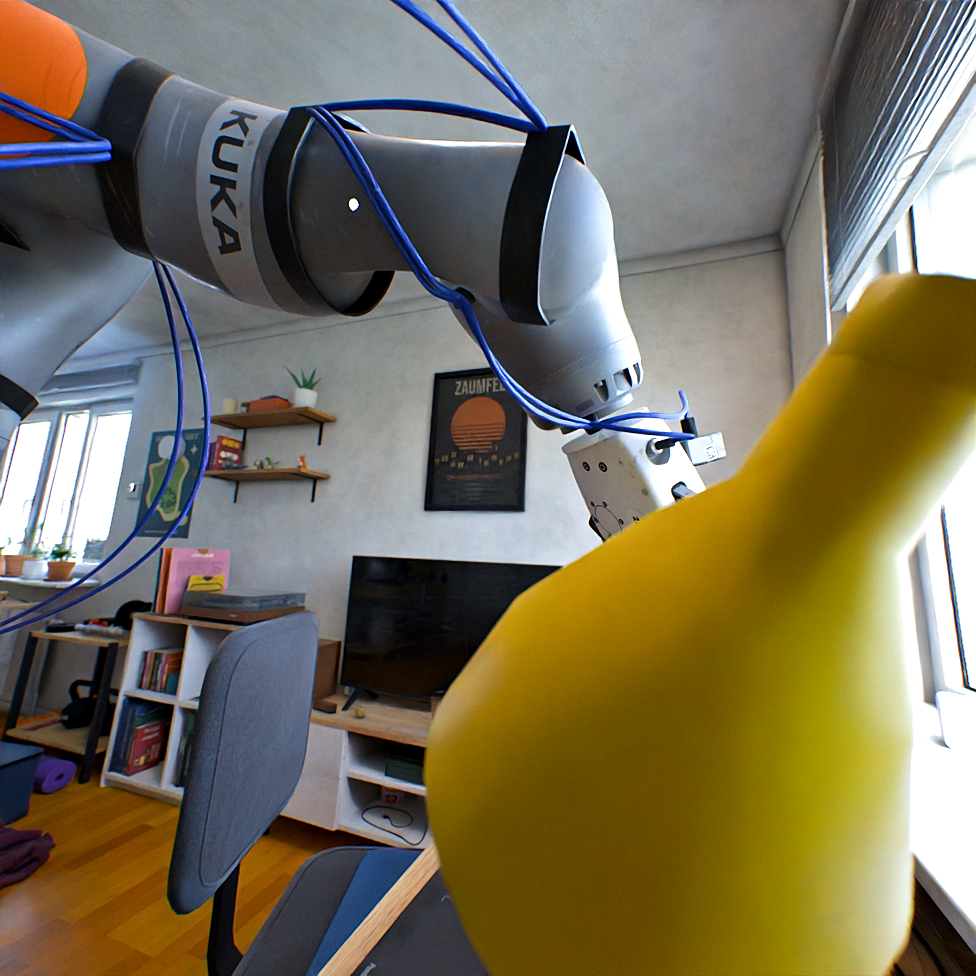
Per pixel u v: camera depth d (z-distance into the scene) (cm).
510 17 116.1
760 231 183.5
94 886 154.3
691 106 135.6
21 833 171.6
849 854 8.2
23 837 171.9
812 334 148.9
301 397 239.5
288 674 90.2
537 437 208.2
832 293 118.6
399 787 161.7
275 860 167.0
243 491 267.2
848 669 8.5
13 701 243.8
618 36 119.0
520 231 25.9
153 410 309.8
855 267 102.7
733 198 167.8
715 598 9.3
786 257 181.1
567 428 35.9
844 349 9.7
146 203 29.5
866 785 8.4
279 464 260.9
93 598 297.0
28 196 29.7
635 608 10.0
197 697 209.5
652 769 8.5
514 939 9.1
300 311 35.7
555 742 9.4
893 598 9.2
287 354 274.1
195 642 214.9
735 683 8.6
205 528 273.0
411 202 26.7
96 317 40.1
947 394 8.5
